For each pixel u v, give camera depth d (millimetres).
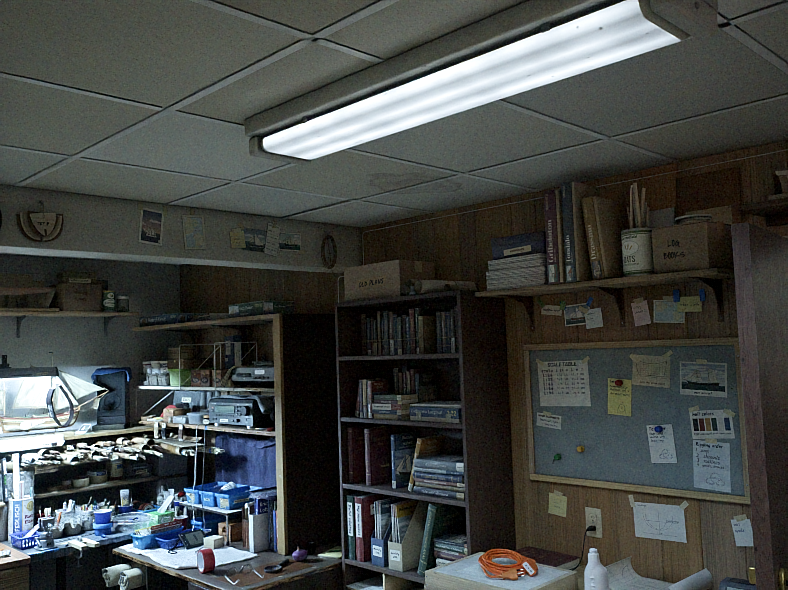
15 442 4136
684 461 2742
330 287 4193
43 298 4513
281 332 3852
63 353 4753
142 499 4879
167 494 4578
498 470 3204
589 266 2850
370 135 1963
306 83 1845
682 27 1342
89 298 4652
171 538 4068
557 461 3118
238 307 4209
